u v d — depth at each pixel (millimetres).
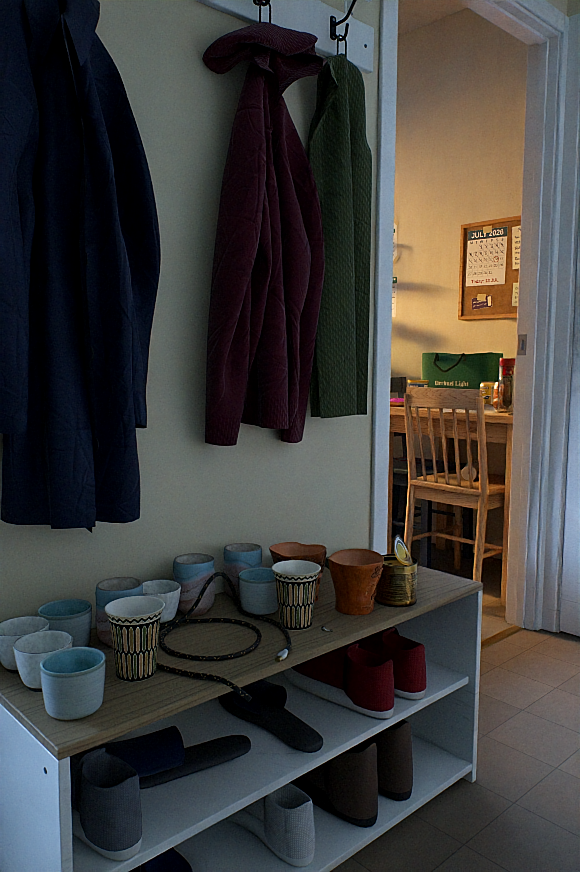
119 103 1153
